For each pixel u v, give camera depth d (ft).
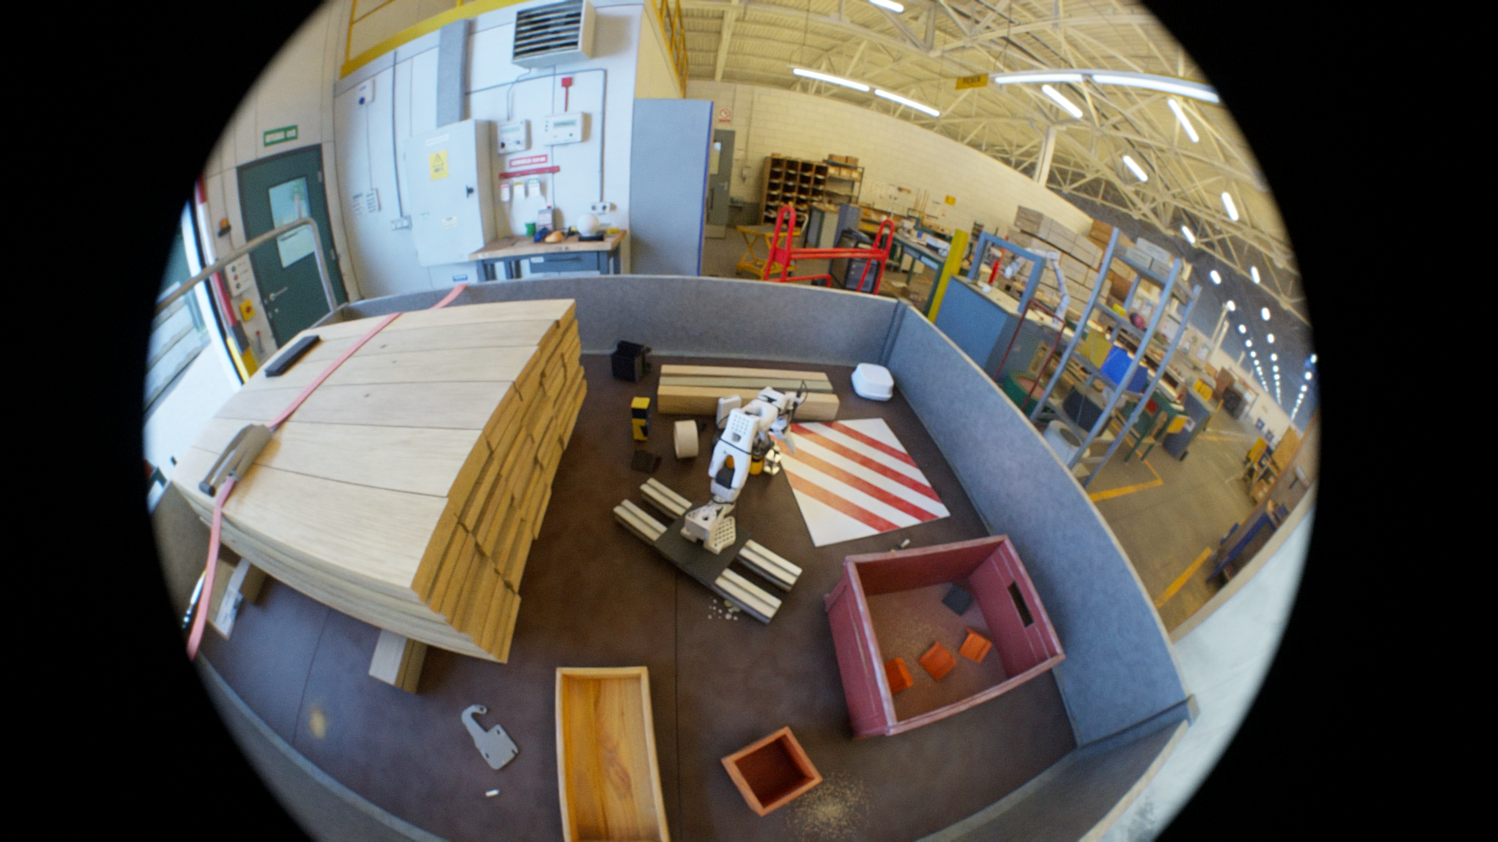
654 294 4.053
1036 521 2.211
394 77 3.411
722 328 4.408
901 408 4.107
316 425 1.298
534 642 1.776
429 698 1.299
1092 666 1.350
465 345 2.081
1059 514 1.987
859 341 4.638
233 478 0.798
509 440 1.853
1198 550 4.549
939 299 10.721
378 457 1.240
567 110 5.312
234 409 1.179
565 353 2.697
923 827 1.027
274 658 0.859
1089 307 5.054
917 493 3.042
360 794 0.597
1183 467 7.889
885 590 2.201
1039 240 19.704
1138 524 5.494
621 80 5.070
